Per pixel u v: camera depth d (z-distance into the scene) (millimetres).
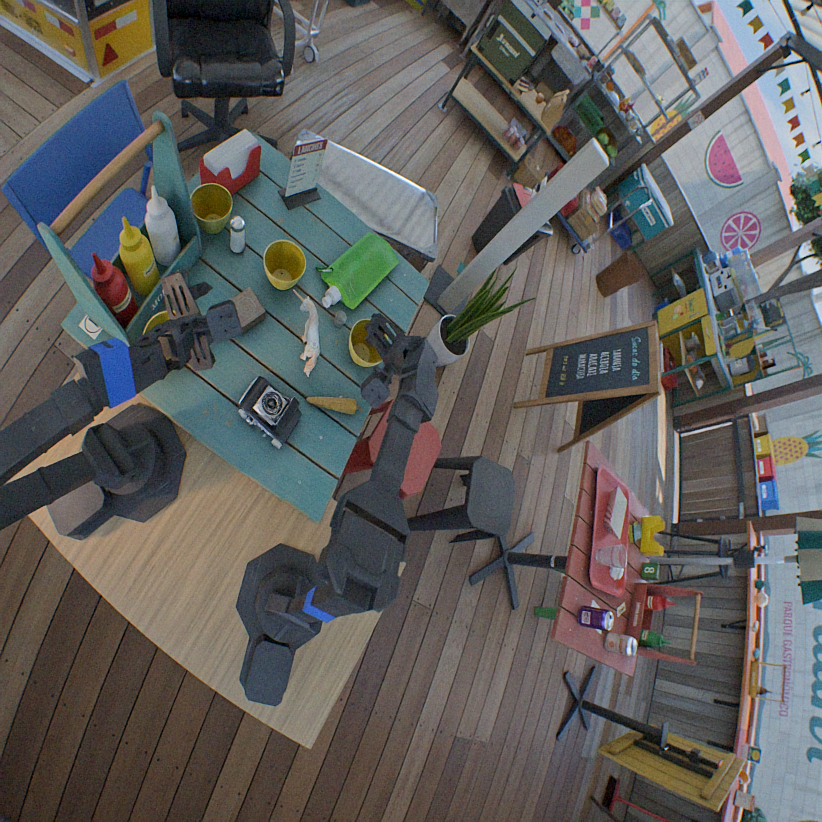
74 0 755
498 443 1984
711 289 3454
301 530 719
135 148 362
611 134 3169
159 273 595
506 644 1743
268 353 697
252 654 594
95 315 475
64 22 846
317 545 730
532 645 1836
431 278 1977
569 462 2323
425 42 2676
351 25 2189
